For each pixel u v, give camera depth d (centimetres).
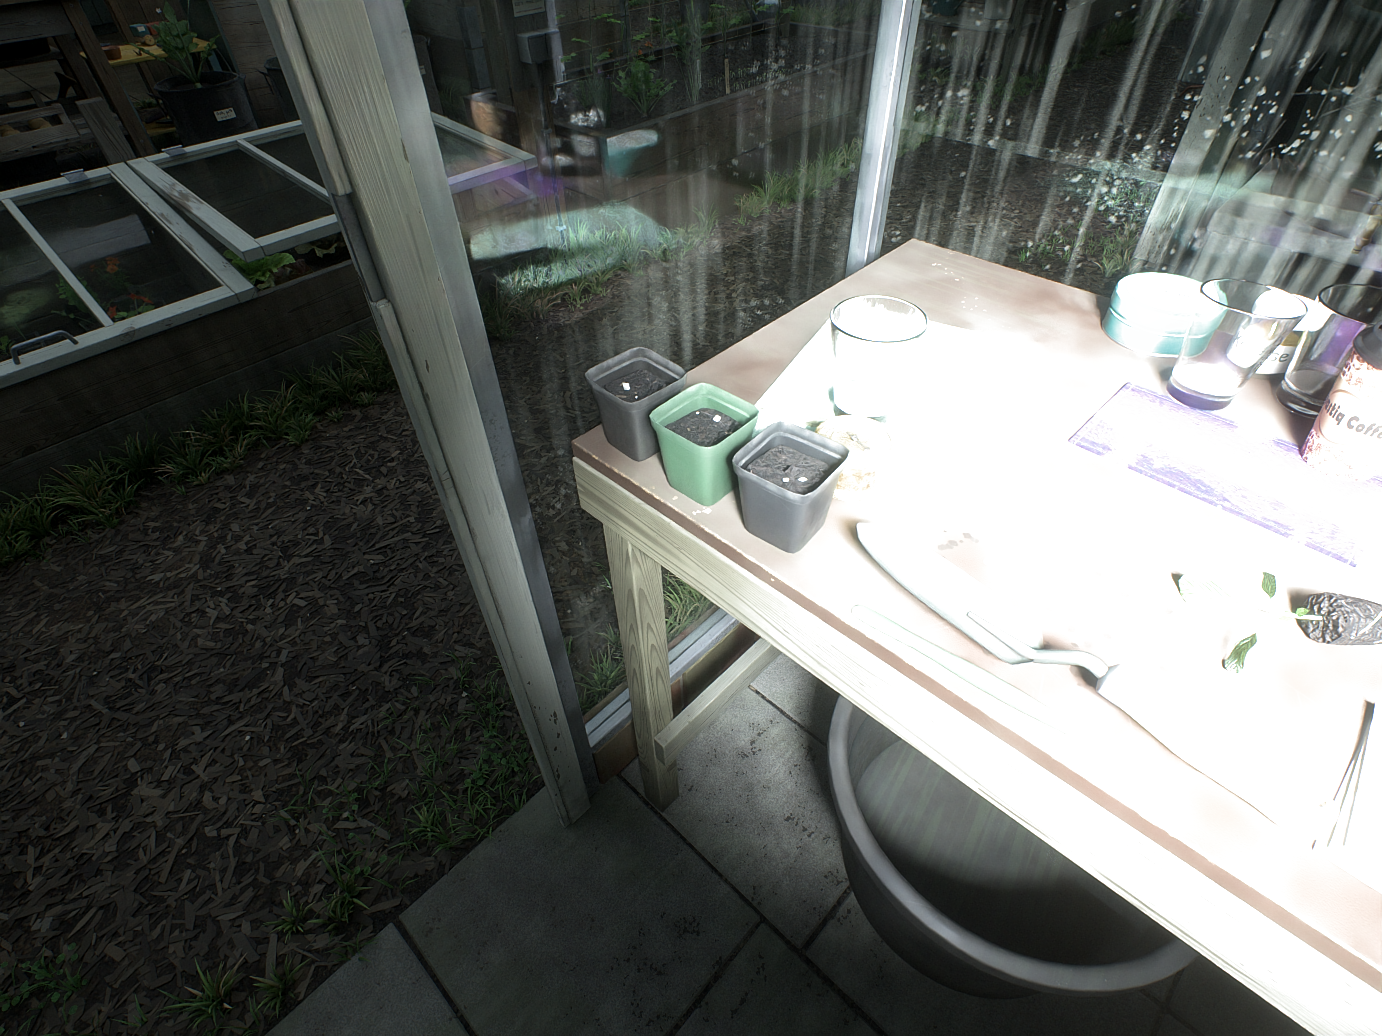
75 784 128.6
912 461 62.8
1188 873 40.1
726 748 129.9
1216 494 59.0
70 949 108.7
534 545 81.3
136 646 150.8
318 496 183.9
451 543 170.2
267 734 134.6
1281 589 51.9
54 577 165.7
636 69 268.8
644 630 86.4
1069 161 344.5
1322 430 59.3
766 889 112.4
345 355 217.0
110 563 168.2
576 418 205.1
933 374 72.6
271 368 203.0
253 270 243.4
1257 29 207.0
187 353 185.9
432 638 149.7
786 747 129.7
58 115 299.8
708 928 108.7
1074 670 47.4
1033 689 46.5
